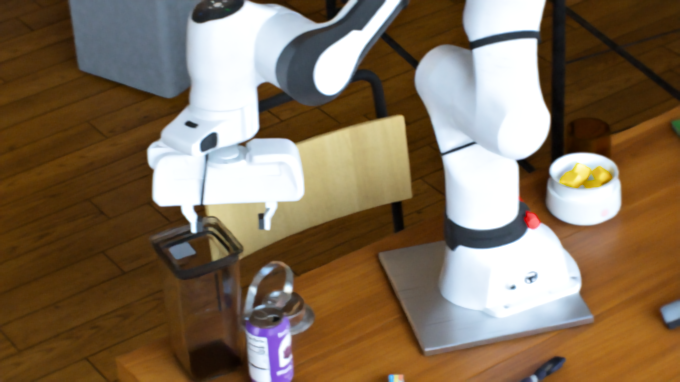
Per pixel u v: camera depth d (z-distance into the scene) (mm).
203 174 2443
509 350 2826
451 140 2798
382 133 3397
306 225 3405
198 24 2348
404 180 3449
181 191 2463
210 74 2362
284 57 2349
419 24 5305
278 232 3374
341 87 2372
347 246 4396
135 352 2874
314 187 3384
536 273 2894
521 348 2829
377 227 4456
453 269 2894
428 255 3024
